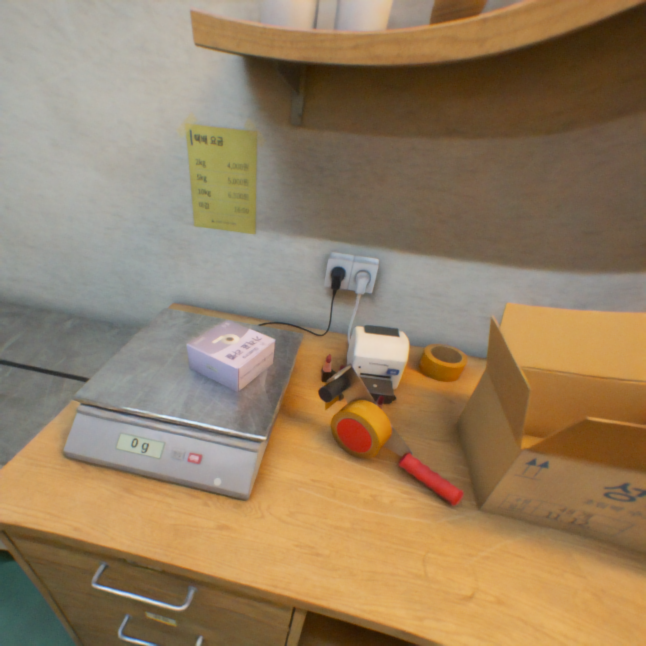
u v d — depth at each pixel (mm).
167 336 836
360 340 839
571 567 592
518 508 625
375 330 866
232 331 763
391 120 777
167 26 790
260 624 654
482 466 662
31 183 1043
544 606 545
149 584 657
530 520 637
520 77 726
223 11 758
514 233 850
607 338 678
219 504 622
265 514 614
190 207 977
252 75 788
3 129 984
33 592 1302
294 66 712
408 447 688
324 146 828
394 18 714
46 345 1115
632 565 611
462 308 976
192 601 660
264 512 616
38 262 1195
